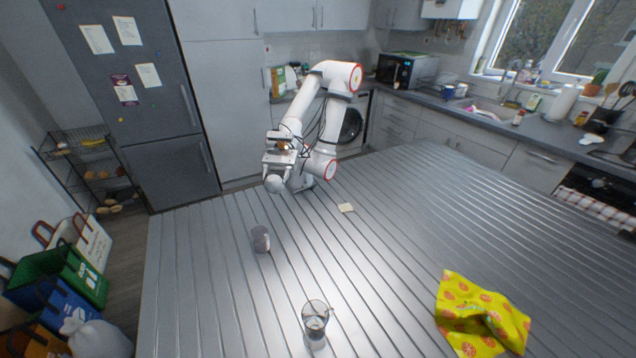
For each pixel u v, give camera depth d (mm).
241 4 1625
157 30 1468
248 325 699
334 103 1006
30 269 1292
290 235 999
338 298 765
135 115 1650
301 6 2022
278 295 773
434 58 2260
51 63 1752
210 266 863
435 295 774
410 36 2666
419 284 806
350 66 947
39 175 1592
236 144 2155
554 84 1796
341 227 1037
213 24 1612
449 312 672
